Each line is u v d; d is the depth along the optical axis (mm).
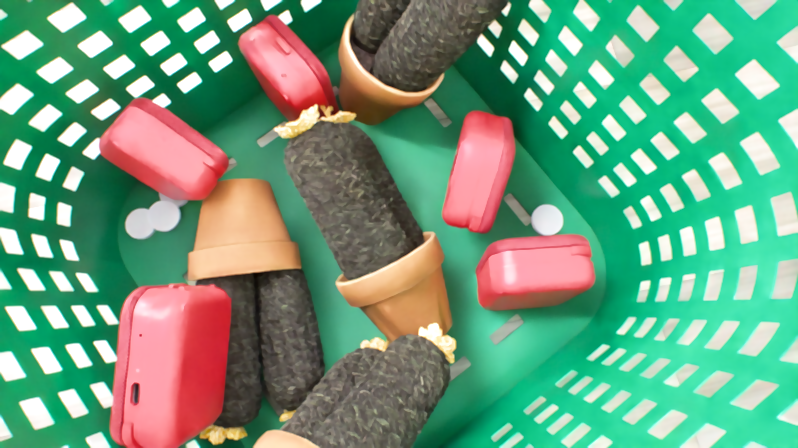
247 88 411
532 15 308
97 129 346
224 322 309
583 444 241
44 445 227
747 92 221
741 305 241
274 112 423
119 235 404
